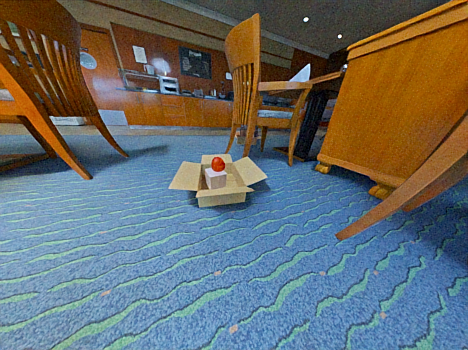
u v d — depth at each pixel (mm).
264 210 520
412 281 309
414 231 458
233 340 213
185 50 2915
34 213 441
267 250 362
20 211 445
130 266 306
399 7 2419
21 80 476
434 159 261
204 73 3247
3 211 441
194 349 202
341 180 836
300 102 756
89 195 549
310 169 998
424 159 488
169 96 2689
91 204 498
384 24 2843
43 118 532
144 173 775
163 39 2714
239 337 216
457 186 848
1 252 319
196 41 2932
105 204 502
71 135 1729
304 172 933
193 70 3137
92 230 391
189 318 233
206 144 1661
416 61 459
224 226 433
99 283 273
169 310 241
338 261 344
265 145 1817
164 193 593
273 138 2545
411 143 509
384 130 574
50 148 872
